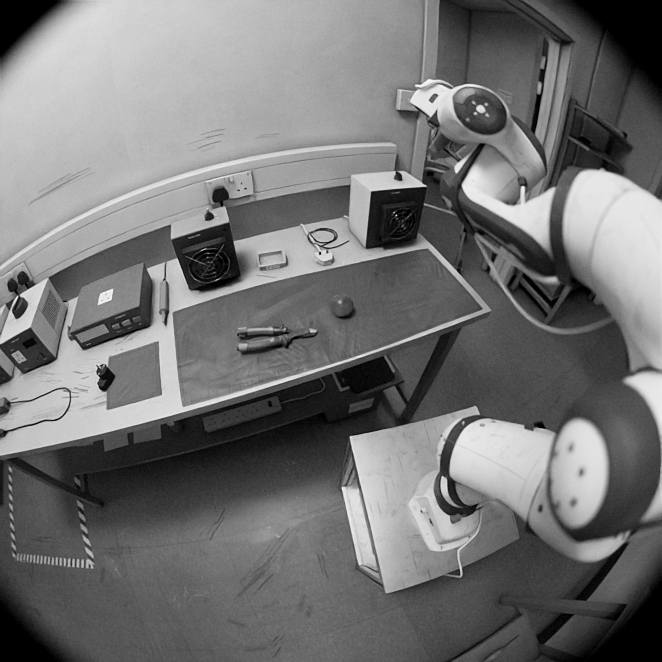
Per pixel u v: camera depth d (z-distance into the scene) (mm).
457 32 1801
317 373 689
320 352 712
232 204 928
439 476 572
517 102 1942
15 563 659
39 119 397
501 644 533
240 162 832
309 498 1251
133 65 454
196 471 1309
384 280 866
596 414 109
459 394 1568
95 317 677
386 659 691
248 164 841
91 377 657
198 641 720
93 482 1189
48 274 761
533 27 1086
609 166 1331
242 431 1191
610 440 91
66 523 982
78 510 1058
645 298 97
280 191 957
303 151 877
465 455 369
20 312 582
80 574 801
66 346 720
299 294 830
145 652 595
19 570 642
